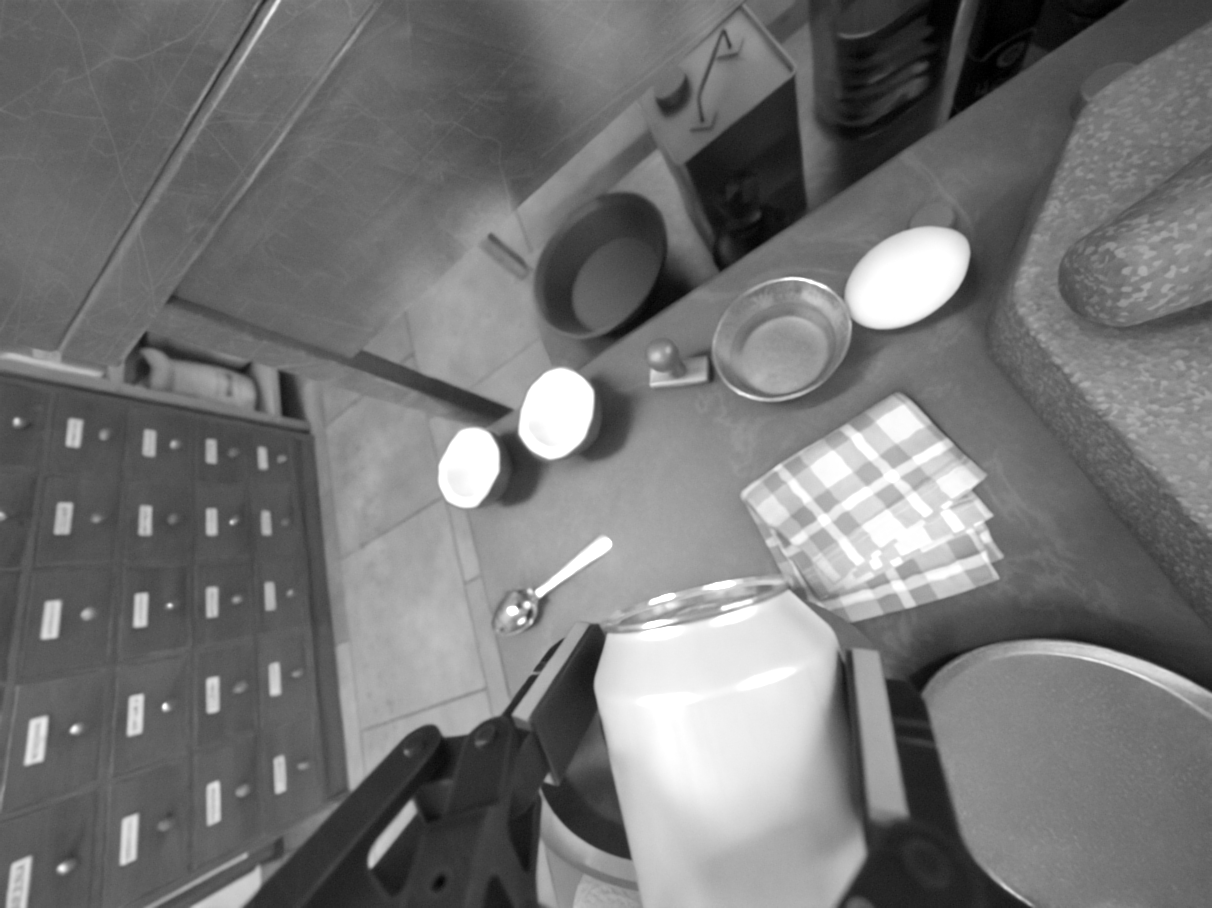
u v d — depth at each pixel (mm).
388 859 97
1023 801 259
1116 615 253
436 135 270
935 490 298
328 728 1328
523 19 234
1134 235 182
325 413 1723
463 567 1220
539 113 278
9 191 202
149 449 1267
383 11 214
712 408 395
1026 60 576
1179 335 215
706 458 391
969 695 278
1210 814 225
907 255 281
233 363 1789
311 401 1793
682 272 784
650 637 99
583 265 897
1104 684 250
